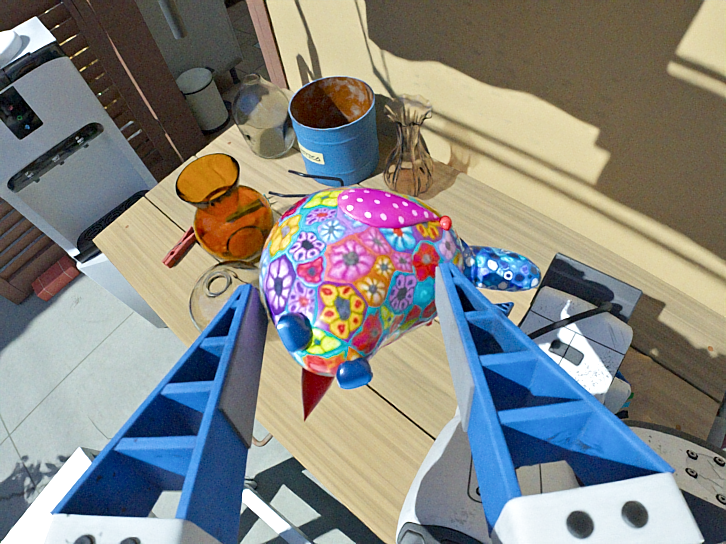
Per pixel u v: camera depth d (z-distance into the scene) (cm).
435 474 17.4
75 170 96.1
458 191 61.6
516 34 41.7
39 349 147.0
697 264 46.1
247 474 117.3
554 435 8.1
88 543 6.3
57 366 142.3
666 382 43.9
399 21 51.0
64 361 143.1
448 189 62.1
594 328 23.5
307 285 10.8
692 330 46.6
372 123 57.9
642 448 6.6
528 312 25.6
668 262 49.2
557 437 8.2
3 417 133.6
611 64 37.1
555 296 24.8
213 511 7.7
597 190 49.5
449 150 63.3
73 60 124.5
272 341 52.2
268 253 12.3
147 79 152.1
